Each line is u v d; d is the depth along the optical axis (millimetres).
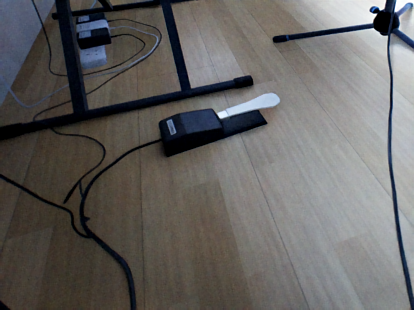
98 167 656
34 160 674
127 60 992
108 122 766
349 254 507
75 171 649
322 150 684
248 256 507
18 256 512
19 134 724
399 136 714
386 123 749
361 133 724
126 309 450
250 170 644
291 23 1194
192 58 1000
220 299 458
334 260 500
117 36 1130
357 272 485
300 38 1055
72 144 709
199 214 567
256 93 850
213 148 694
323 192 600
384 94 838
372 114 775
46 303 458
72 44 790
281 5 1336
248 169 646
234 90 862
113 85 889
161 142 710
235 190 606
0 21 920
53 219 563
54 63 989
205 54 1019
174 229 545
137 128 748
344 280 476
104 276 486
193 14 1275
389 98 824
